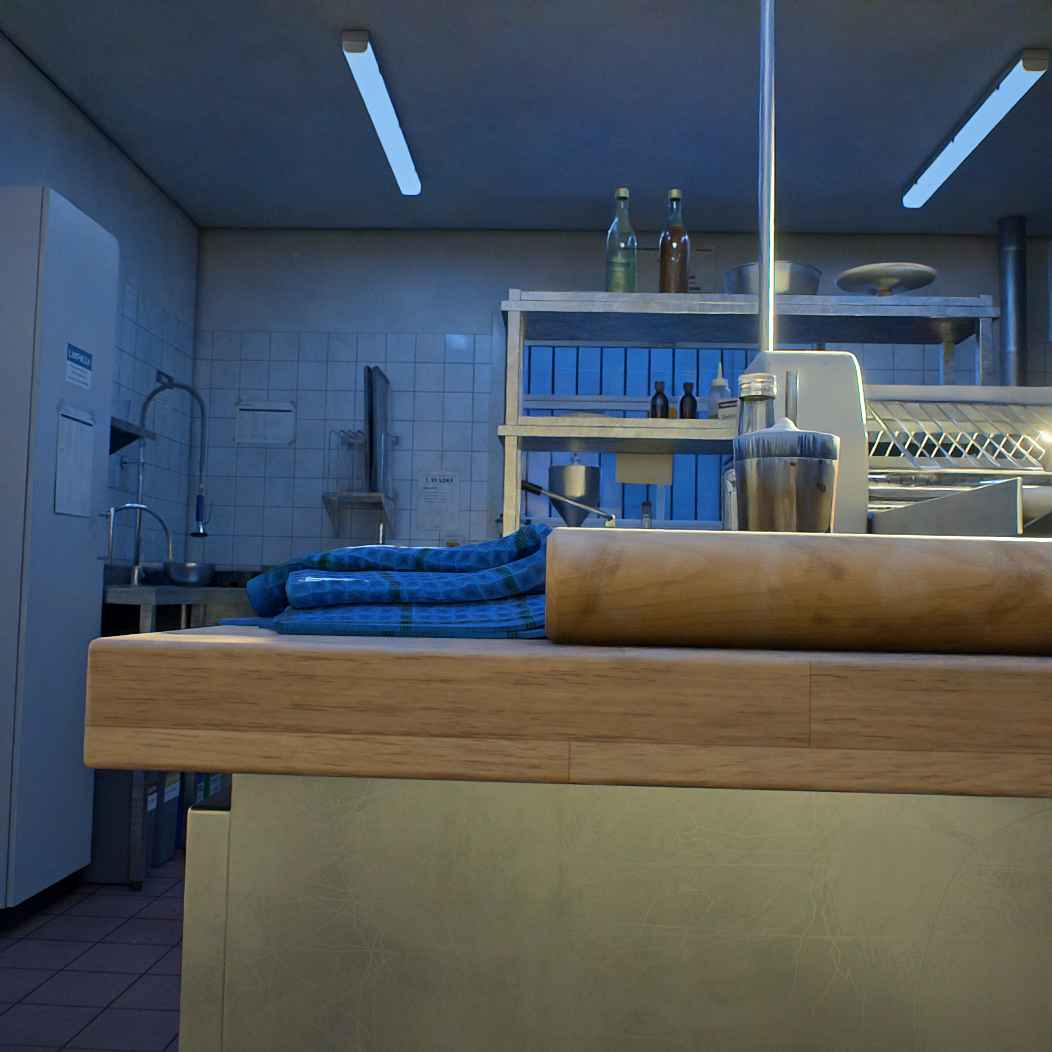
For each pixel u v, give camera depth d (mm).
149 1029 2150
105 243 3109
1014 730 385
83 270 2973
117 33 3502
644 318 2541
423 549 554
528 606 507
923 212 4964
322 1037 410
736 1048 403
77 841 3008
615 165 4509
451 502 5281
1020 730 385
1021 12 3245
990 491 1049
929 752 386
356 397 5336
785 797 408
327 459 5322
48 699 2823
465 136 4254
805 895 406
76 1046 2061
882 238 5278
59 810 2896
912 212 4968
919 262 5263
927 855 405
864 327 2573
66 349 2883
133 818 3118
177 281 5137
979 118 3831
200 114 4103
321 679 397
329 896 413
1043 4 3197
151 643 401
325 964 412
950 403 1560
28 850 2730
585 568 428
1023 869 403
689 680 391
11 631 2697
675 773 389
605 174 4609
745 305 2479
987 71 3617
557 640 440
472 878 411
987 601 425
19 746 2680
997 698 386
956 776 385
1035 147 4215
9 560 2709
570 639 439
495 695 394
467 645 416
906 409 1529
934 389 1582
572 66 3662
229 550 5315
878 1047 401
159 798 3373
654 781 390
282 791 417
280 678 397
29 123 3703
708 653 399
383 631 474
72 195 4037
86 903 2978
